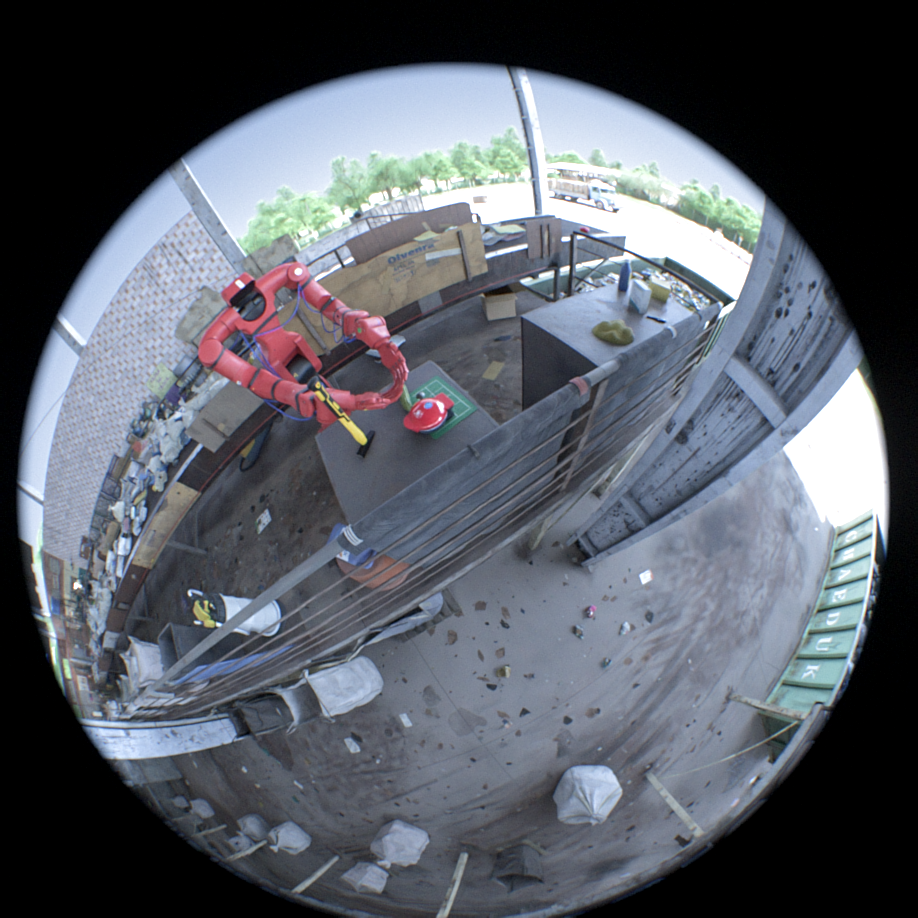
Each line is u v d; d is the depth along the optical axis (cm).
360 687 227.6
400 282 138.7
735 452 73.0
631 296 89.2
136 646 92.7
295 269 66.7
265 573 189.0
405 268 131.3
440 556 147.5
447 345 238.9
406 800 239.9
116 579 137.1
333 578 174.2
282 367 90.8
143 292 166.7
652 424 172.5
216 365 61.9
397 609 160.1
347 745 293.9
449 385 90.5
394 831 183.7
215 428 137.0
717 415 74.6
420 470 80.3
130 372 269.0
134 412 342.7
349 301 132.5
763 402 44.4
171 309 264.7
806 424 28.1
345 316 76.0
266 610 159.0
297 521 199.7
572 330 91.4
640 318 88.9
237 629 124.1
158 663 106.9
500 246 164.7
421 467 80.6
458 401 86.9
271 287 64.2
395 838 167.0
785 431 38.6
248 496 226.2
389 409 92.4
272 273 61.6
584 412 93.9
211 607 113.1
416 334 257.4
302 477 215.5
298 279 70.0
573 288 193.2
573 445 116.7
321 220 2219.5
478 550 162.9
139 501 147.9
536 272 176.8
